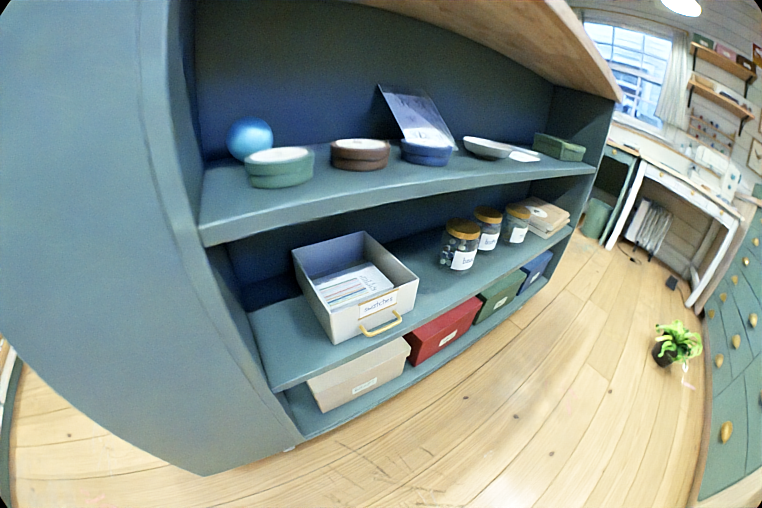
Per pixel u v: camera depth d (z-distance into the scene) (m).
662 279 1.169
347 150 0.247
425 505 0.393
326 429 0.460
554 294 1.016
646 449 0.377
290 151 0.229
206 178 0.240
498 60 0.480
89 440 0.289
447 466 0.473
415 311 0.426
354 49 0.325
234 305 0.255
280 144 0.354
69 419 0.293
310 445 0.501
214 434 0.268
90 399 0.127
